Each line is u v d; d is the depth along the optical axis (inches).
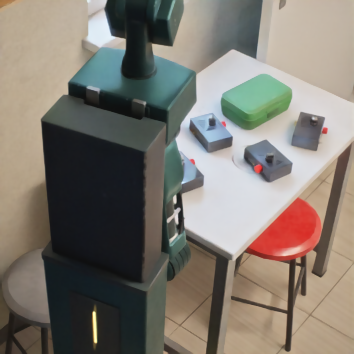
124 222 58.29
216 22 116.75
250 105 95.73
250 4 122.75
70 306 66.28
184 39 111.64
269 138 95.91
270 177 89.25
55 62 91.05
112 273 62.31
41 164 97.43
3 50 83.13
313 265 120.58
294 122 98.50
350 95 146.68
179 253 71.43
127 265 61.12
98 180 56.71
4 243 98.20
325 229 113.01
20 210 97.99
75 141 55.28
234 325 111.47
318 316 113.18
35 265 93.94
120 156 54.43
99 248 61.22
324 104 101.64
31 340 107.90
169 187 65.84
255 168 90.03
